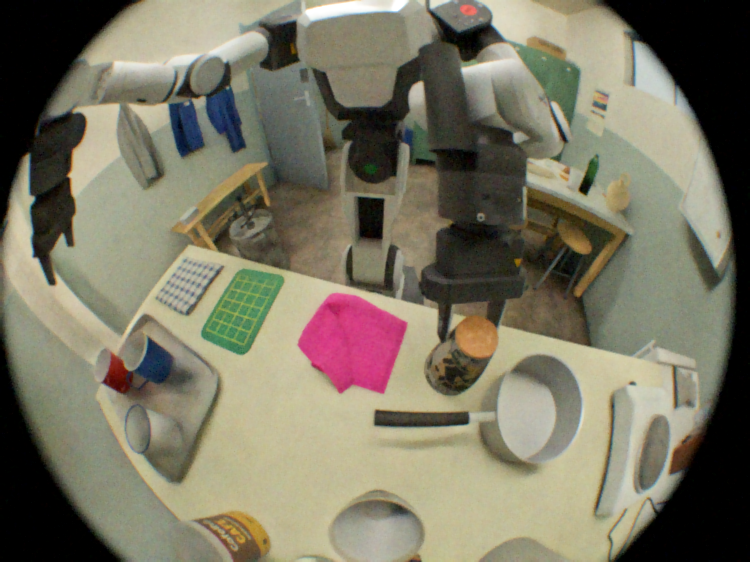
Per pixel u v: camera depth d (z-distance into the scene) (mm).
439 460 241
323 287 429
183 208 1513
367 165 541
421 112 181
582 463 177
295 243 1819
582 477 160
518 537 130
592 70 629
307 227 1940
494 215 162
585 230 1364
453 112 126
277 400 302
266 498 207
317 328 350
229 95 1357
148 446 164
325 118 2896
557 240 1462
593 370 274
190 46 715
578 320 1220
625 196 693
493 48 213
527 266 1556
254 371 331
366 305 369
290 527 180
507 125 136
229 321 387
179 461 216
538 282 1370
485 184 154
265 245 1338
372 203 632
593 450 183
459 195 171
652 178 458
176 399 287
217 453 241
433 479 224
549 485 176
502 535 144
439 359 267
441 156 175
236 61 238
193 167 1460
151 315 376
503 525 156
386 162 523
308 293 422
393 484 225
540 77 1169
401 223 1903
